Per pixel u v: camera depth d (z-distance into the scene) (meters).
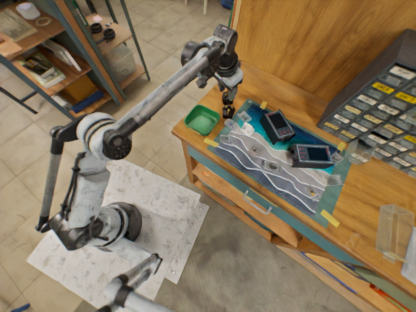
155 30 2.147
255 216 0.849
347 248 0.428
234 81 0.451
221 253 1.113
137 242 0.538
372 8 0.408
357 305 0.952
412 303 0.449
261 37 0.612
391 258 0.419
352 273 0.731
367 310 0.943
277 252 1.119
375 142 0.509
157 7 2.377
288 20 0.526
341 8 0.439
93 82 1.574
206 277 1.057
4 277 1.045
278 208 0.528
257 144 0.549
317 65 0.570
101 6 2.371
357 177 0.508
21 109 1.593
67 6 0.937
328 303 1.010
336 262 0.743
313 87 0.633
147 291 0.485
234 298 1.014
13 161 1.370
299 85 0.660
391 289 0.464
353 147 0.551
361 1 0.410
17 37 0.913
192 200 0.595
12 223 1.175
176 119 1.565
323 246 0.537
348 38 0.473
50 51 1.237
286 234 0.816
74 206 0.301
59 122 1.536
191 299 1.010
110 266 0.510
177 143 1.458
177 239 0.543
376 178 0.507
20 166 1.353
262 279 1.056
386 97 0.406
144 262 0.339
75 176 0.278
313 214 0.459
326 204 0.471
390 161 0.528
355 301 0.960
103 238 0.386
